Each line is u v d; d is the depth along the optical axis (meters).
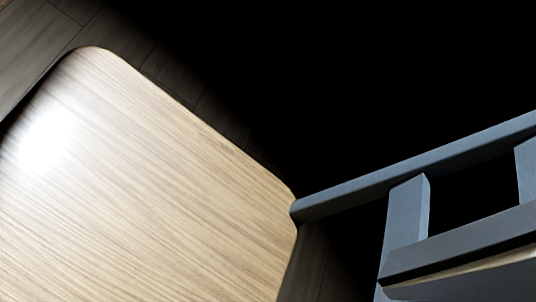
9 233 0.425
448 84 2.290
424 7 2.539
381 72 1.905
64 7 1.102
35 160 0.470
